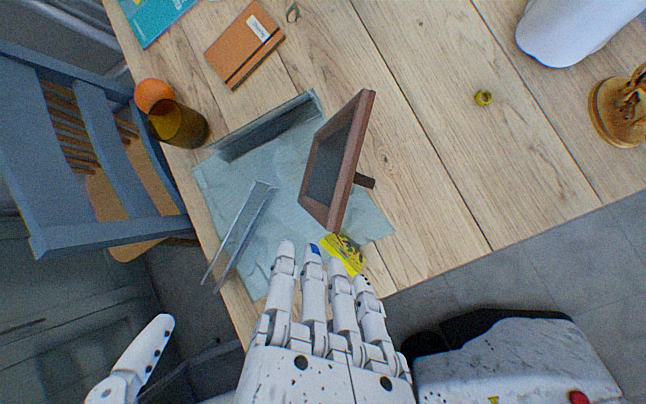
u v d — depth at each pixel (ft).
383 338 0.452
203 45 1.731
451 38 1.359
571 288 3.239
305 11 1.561
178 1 1.767
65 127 2.642
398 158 1.406
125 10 1.873
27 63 1.496
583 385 2.177
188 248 4.617
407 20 1.415
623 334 3.102
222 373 4.383
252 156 1.617
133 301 4.166
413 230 1.377
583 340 2.634
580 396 2.125
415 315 3.671
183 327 4.596
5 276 3.044
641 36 1.166
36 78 1.521
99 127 1.705
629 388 3.074
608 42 1.195
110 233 1.359
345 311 0.471
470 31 1.338
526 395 2.266
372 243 1.427
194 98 1.736
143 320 4.167
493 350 2.647
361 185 1.334
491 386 2.334
